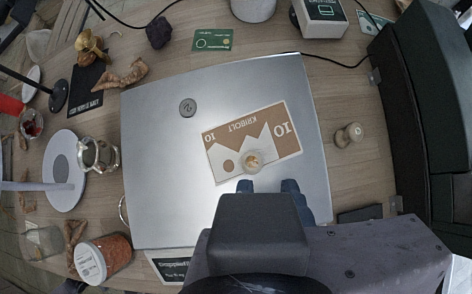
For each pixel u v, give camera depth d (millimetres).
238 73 290
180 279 315
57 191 377
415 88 258
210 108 287
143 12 431
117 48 423
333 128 372
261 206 77
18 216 399
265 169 273
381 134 364
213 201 273
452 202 191
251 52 398
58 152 387
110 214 380
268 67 288
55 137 392
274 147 271
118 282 363
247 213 73
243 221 68
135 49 418
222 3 417
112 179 388
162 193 278
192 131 285
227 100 286
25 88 433
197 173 278
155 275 361
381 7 397
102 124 403
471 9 343
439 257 57
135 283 361
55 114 420
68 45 445
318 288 55
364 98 374
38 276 1293
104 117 404
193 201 274
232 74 290
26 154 418
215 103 287
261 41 399
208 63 401
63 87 414
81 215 384
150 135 288
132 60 415
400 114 309
